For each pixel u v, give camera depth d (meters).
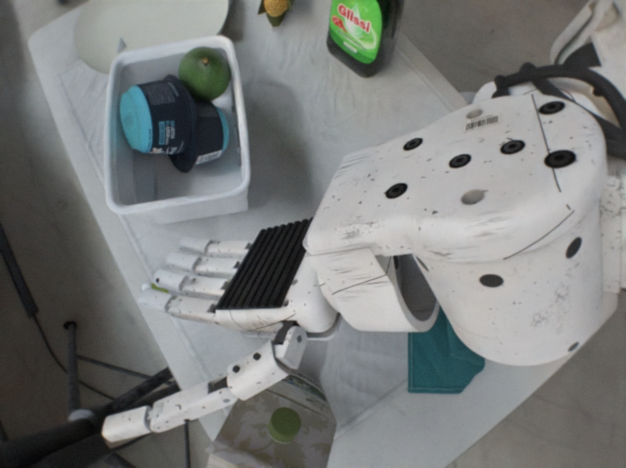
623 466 1.038
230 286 0.228
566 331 0.129
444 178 0.120
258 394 0.223
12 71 1.432
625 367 1.143
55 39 0.570
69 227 1.234
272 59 0.559
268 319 0.198
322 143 0.519
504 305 0.121
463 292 0.127
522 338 0.133
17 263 1.190
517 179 0.100
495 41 1.533
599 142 0.094
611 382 1.128
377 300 0.155
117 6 0.575
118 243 0.470
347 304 0.165
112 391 1.086
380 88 0.549
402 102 0.543
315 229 0.143
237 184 0.495
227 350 0.435
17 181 1.279
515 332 0.131
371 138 0.523
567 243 0.103
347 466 0.403
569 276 0.111
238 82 0.420
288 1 0.538
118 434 0.182
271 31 0.573
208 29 0.554
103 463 1.022
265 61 0.558
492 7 1.599
